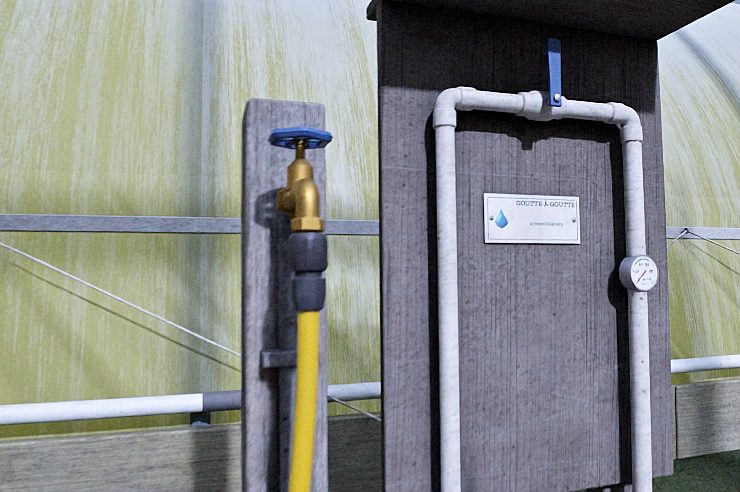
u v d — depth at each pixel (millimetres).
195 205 1517
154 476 1344
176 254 1472
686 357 1885
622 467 837
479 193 790
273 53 1803
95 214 1440
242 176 664
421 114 770
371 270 1617
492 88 806
